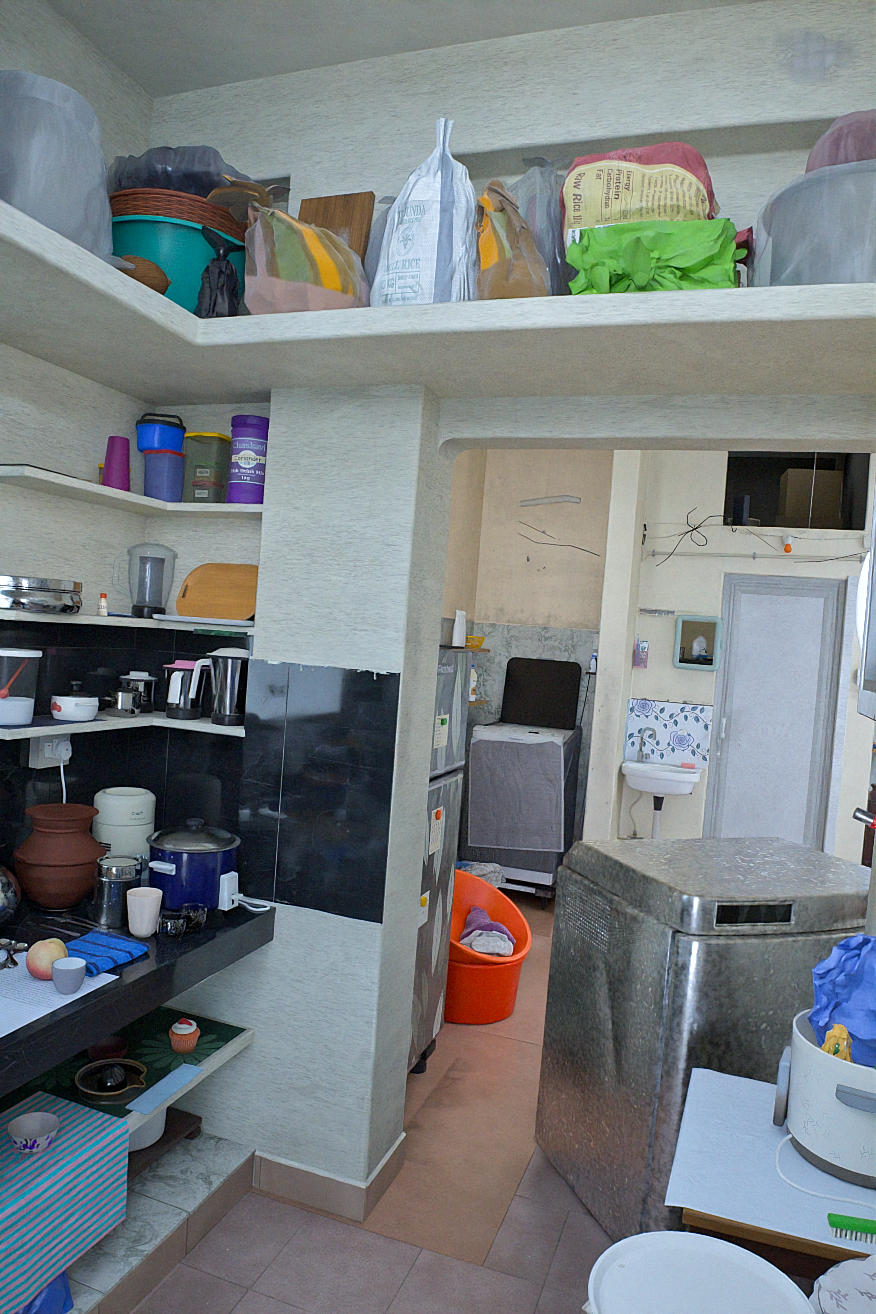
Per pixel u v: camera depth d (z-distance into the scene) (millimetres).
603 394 2092
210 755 2467
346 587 2185
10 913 1865
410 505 2128
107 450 2222
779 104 1840
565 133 2001
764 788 4816
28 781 2191
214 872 2088
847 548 4620
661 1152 1959
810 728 4736
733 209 1997
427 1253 2064
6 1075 1412
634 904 2159
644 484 4889
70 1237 1626
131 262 1823
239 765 2435
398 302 1854
